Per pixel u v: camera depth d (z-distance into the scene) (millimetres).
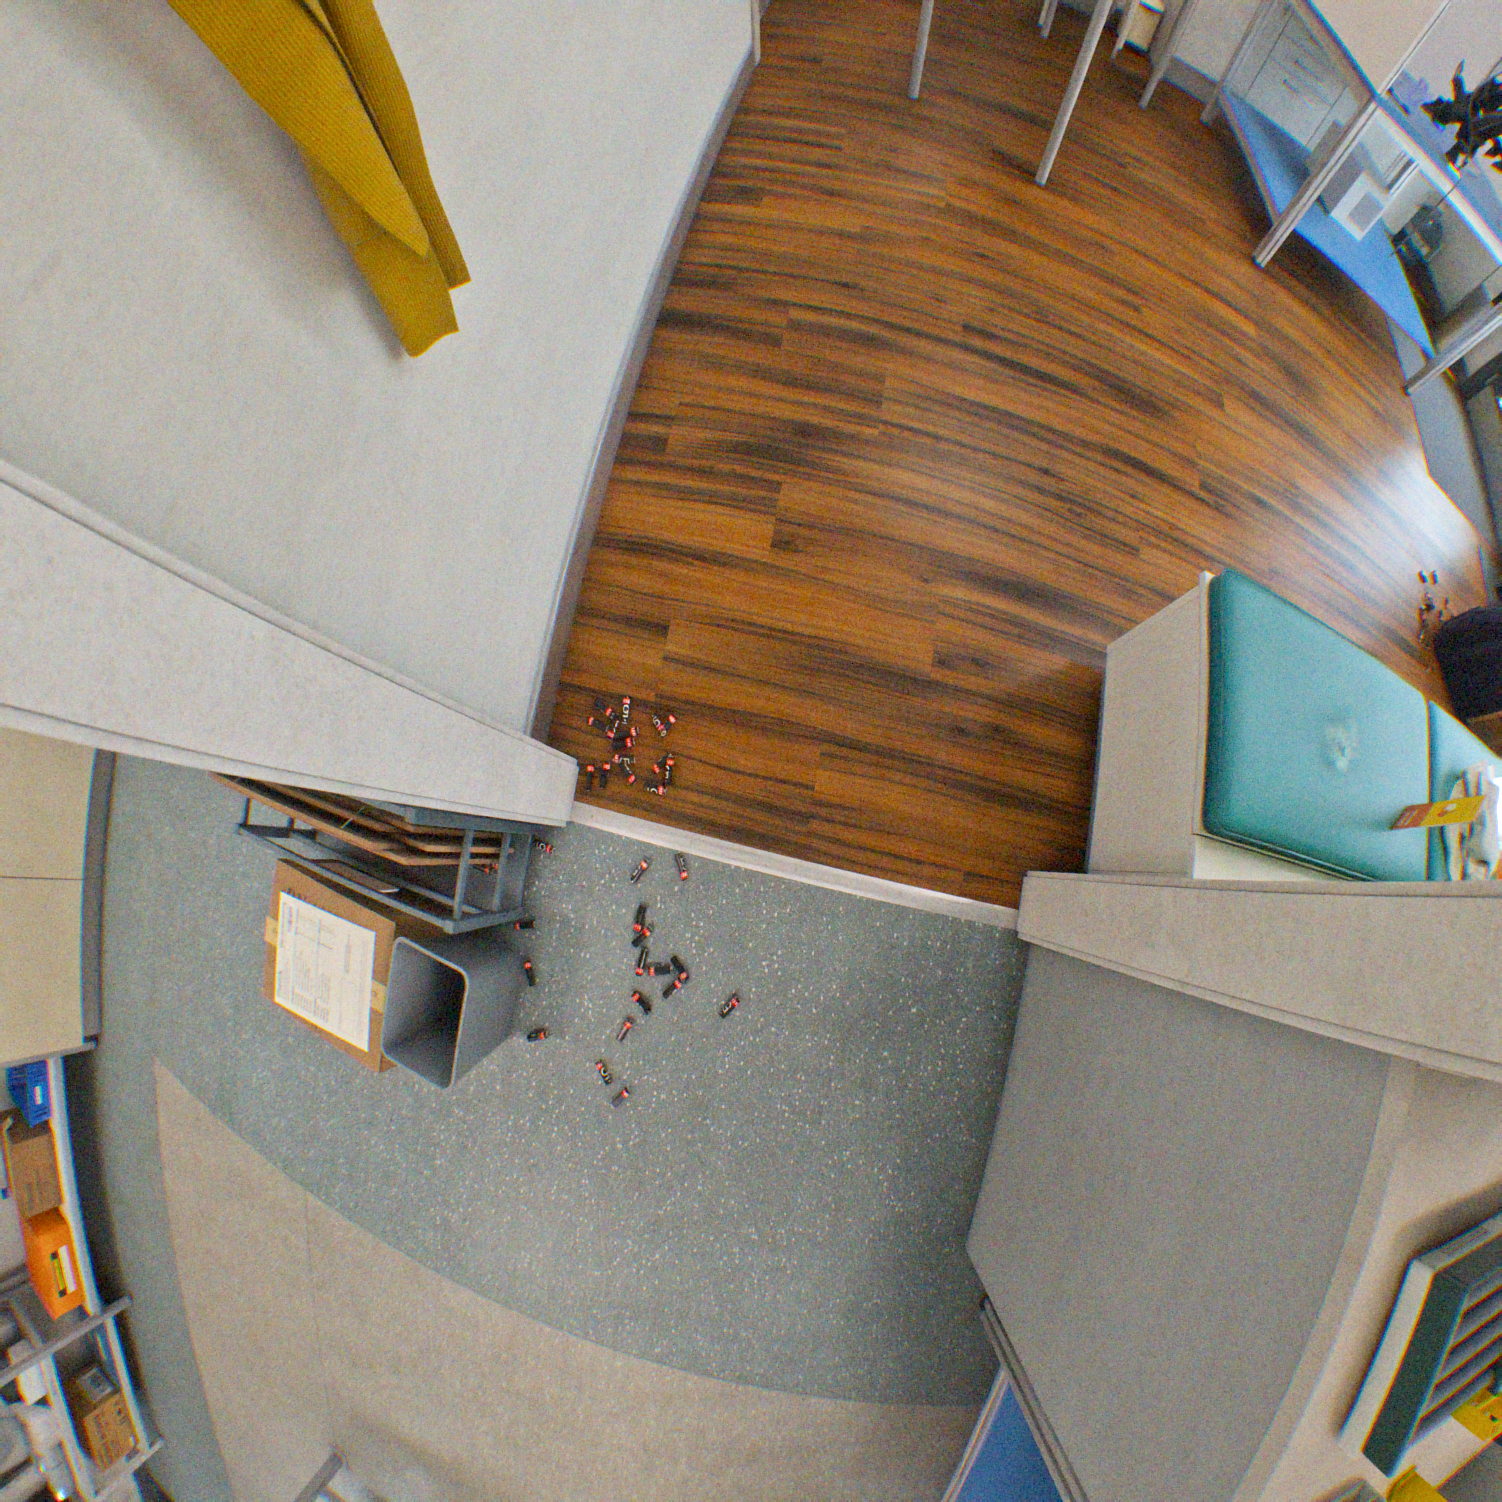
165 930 1166
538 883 1176
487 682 929
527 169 627
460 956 965
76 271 126
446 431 664
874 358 1282
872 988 1152
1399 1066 280
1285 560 1236
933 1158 1117
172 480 282
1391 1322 224
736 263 1316
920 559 1232
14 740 734
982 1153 1116
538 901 1173
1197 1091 559
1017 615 1220
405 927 975
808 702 1205
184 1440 935
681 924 1167
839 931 1163
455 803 736
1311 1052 395
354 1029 923
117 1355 852
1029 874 1153
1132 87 1456
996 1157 1072
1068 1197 775
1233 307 1324
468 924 925
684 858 1179
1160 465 1258
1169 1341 450
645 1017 1151
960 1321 1076
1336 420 1291
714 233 1328
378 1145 1120
